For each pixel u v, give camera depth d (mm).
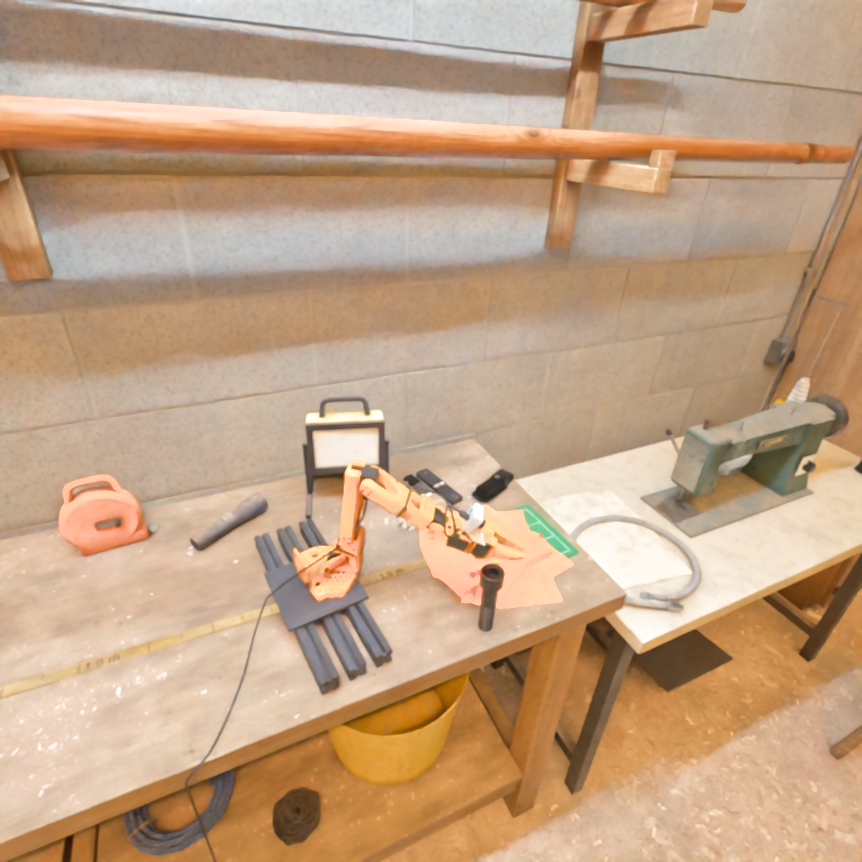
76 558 1028
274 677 827
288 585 944
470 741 1410
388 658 850
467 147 918
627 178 1040
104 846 1175
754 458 1562
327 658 826
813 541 1345
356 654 834
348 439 1136
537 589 1005
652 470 1599
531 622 940
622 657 1192
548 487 1501
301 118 795
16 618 902
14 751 716
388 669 847
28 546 1050
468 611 956
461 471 1343
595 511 1410
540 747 1292
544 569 1042
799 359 1963
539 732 1245
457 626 926
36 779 687
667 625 1094
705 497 1480
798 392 1615
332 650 873
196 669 833
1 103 649
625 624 1095
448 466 1360
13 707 768
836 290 1810
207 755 719
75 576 988
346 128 822
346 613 932
